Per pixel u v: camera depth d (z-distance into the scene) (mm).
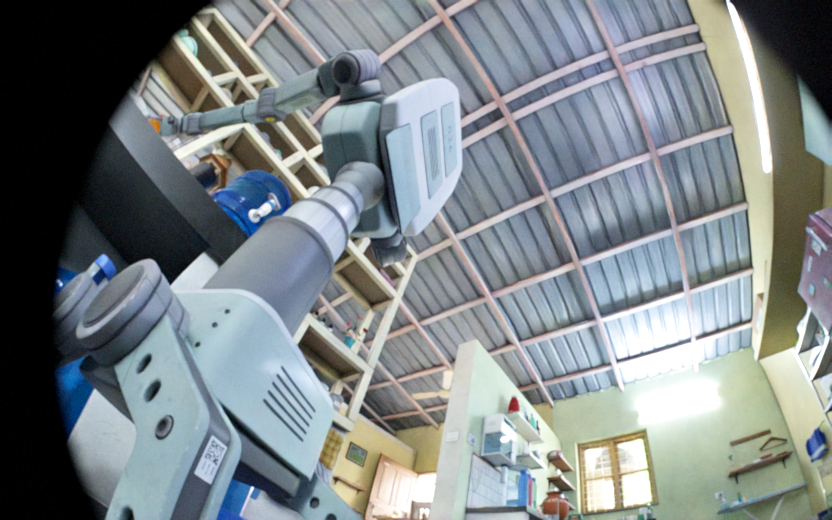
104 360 134
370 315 2289
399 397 6127
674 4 1593
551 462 4090
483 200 3439
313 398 352
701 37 1754
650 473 3793
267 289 379
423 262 4106
